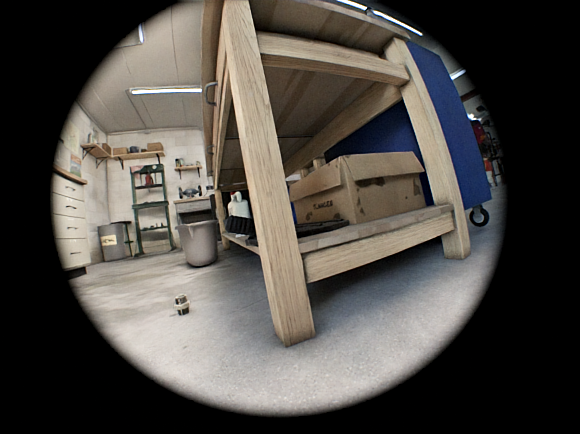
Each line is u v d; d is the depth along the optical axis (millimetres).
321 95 734
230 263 1200
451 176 547
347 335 320
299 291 340
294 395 208
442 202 559
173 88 2638
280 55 427
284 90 668
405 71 582
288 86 649
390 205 574
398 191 592
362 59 517
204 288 753
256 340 354
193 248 1212
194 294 692
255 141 360
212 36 515
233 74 389
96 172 2869
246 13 406
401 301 391
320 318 398
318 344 311
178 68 2342
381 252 424
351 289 515
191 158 3792
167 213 3204
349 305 429
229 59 410
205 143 1242
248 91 372
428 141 572
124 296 750
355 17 510
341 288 536
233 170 1552
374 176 538
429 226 490
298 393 211
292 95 706
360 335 312
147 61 2088
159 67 2239
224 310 518
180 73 2437
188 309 529
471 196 713
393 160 589
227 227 428
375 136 907
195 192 3294
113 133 3381
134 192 3083
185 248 1229
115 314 545
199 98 3060
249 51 389
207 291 709
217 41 537
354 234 396
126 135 3456
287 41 440
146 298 701
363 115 841
